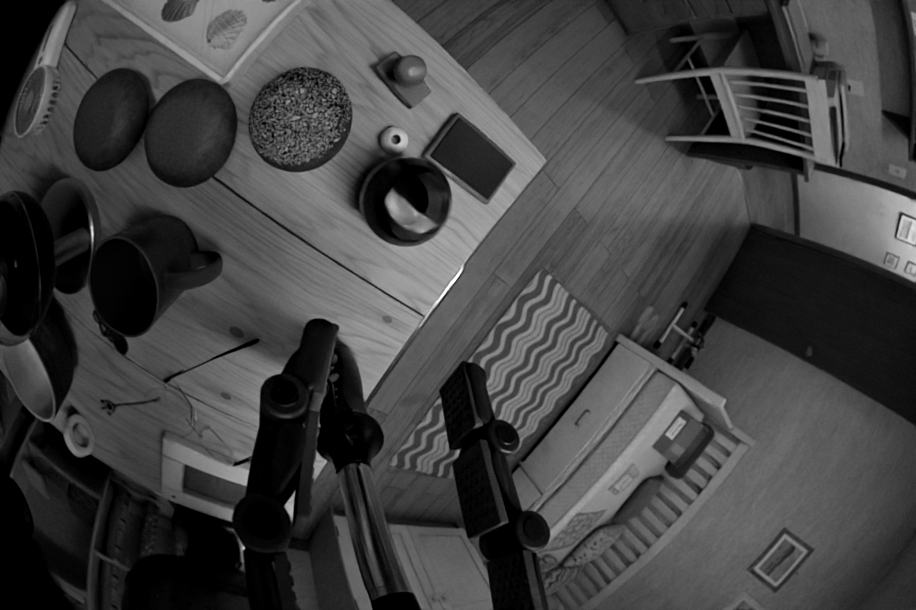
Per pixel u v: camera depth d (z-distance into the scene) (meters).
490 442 0.118
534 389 1.671
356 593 0.881
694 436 1.519
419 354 1.248
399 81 0.222
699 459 1.956
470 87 0.295
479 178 0.327
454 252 0.360
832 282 1.727
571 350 1.704
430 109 0.285
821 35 0.702
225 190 0.210
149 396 0.204
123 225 0.149
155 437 0.213
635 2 0.920
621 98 1.272
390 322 0.350
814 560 1.048
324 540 1.156
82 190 0.095
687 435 1.547
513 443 0.123
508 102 1.043
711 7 0.730
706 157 1.535
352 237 0.296
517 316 1.427
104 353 0.156
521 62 0.998
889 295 1.346
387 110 0.265
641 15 0.968
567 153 1.248
